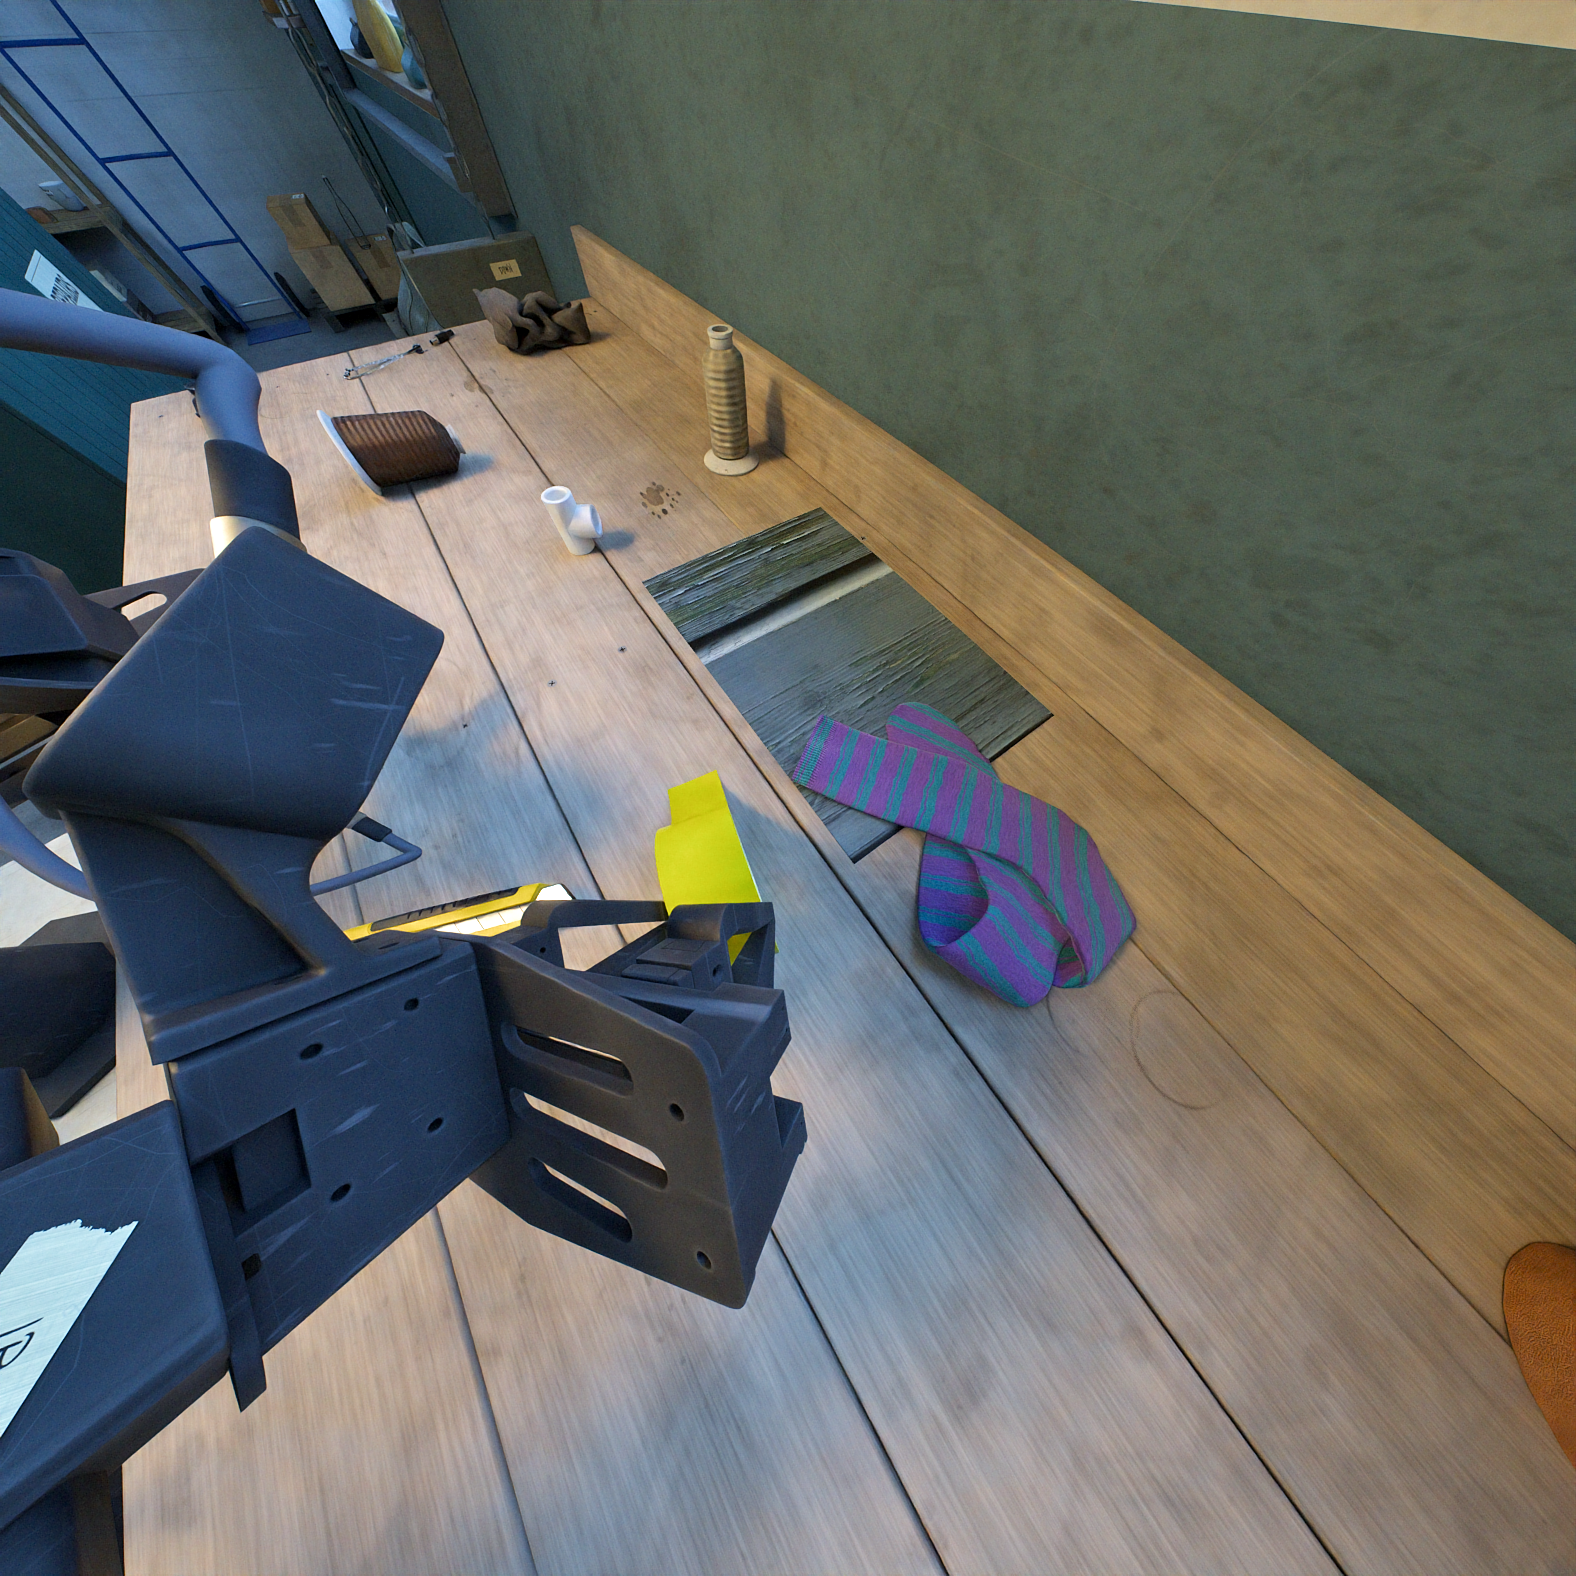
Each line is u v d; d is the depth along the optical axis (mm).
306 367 529
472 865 254
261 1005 50
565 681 316
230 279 2378
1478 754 178
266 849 53
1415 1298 180
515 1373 165
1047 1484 155
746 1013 65
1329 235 144
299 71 2044
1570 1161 202
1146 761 293
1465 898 190
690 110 335
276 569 51
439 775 280
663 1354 168
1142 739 287
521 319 512
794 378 383
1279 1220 191
